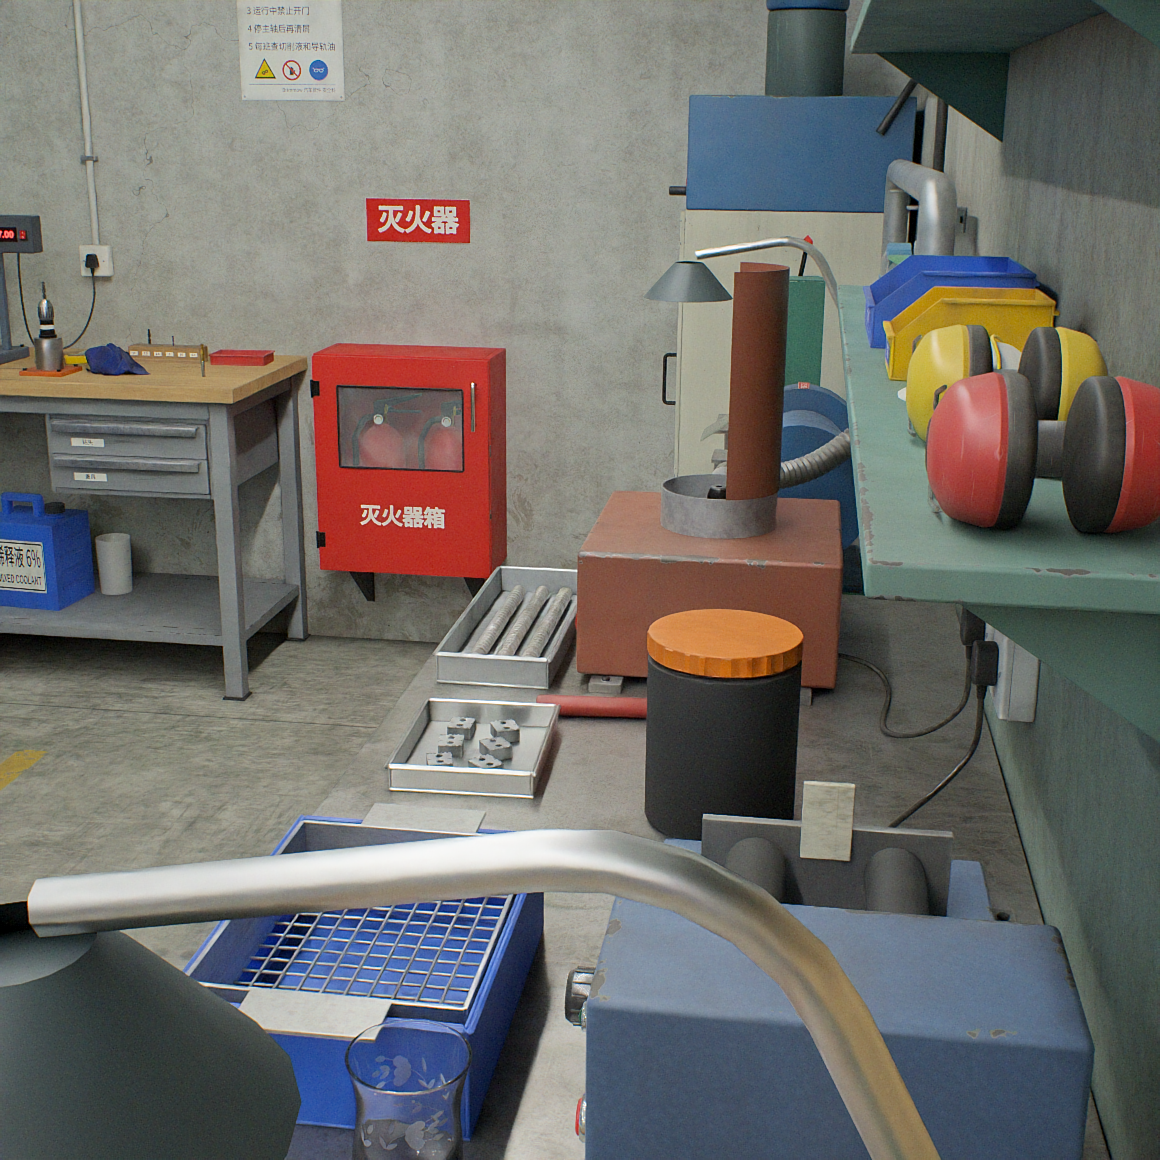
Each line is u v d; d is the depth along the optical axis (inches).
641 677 75.63
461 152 166.13
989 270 64.44
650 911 37.80
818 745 67.49
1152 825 38.52
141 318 176.78
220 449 155.90
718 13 158.31
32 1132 12.75
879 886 45.52
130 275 175.53
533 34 161.60
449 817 51.56
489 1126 41.51
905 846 48.08
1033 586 29.10
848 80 158.25
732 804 57.18
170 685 167.65
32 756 148.48
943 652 79.72
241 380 157.52
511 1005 46.15
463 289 170.28
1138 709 31.39
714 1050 33.83
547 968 49.35
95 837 131.76
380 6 163.11
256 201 170.97
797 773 64.52
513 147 165.16
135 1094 13.31
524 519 176.71
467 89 164.18
